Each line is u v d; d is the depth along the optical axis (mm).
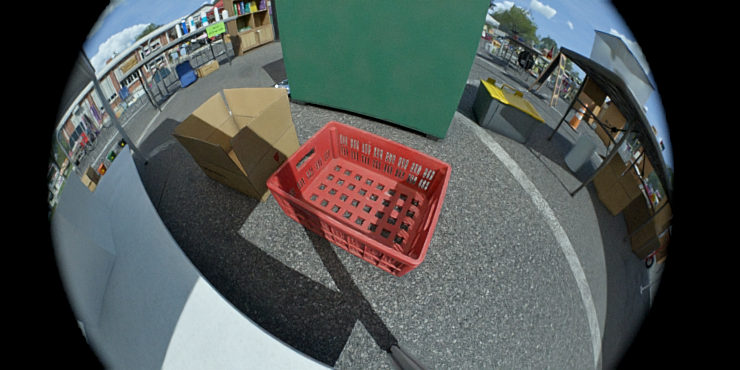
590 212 560
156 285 181
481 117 867
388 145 519
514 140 868
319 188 613
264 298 397
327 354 326
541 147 874
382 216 559
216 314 187
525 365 231
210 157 433
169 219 496
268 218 539
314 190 593
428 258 482
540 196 622
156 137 869
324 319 381
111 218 226
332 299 413
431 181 537
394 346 321
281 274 442
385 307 404
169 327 143
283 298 404
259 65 1576
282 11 501
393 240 514
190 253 436
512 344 295
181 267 218
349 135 567
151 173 640
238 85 1237
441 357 314
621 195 408
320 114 882
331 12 475
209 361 133
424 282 442
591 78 396
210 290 208
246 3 1669
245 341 172
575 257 422
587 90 498
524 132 790
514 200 605
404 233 515
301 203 382
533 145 871
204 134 549
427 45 469
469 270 455
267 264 454
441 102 614
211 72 1770
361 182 618
